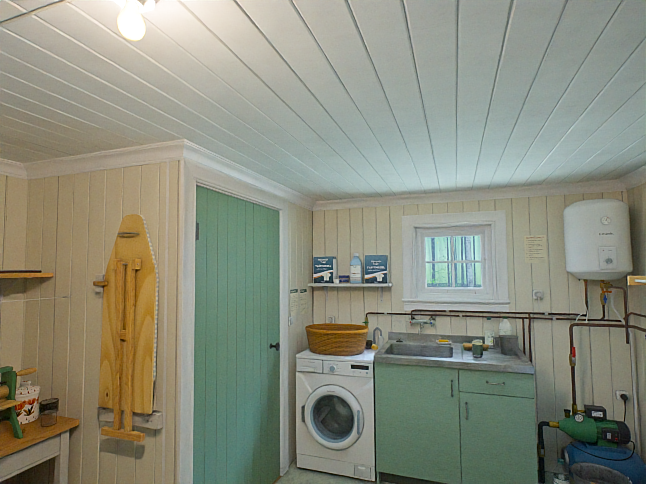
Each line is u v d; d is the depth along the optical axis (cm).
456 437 238.2
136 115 145.1
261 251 249.6
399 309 310.8
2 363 201.0
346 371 266.4
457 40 99.3
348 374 265.8
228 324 211.2
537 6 85.9
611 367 260.6
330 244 334.0
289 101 133.6
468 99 133.3
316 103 135.4
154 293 173.9
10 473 163.4
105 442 186.1
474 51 103.6
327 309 331.8
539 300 272.0
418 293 314.5
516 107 140.2
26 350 208.6
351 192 295.1
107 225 193.0
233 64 109.1
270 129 160.2
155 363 172.7
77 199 201.3
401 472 248.4
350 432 261.0
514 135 170.1
